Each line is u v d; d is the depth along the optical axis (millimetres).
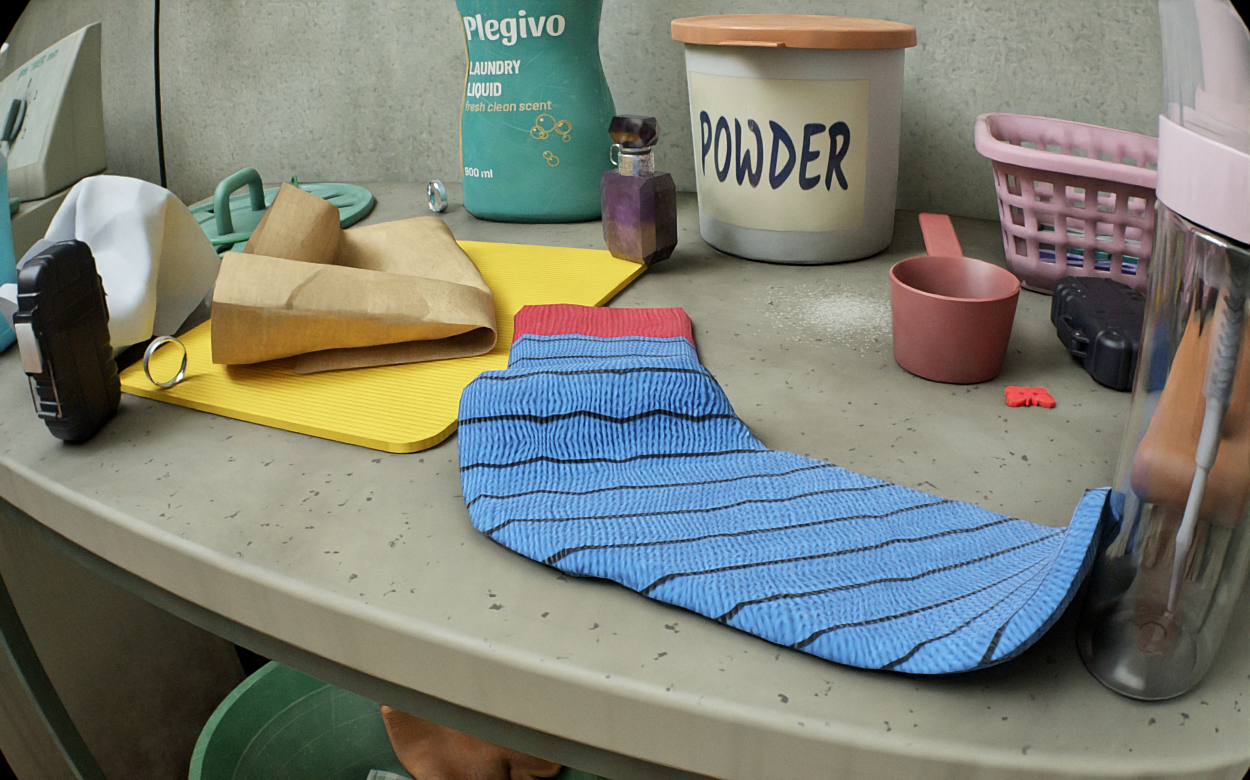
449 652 232
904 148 573
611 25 613
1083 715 186
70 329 318
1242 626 198
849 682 208
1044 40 501
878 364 365
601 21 614
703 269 478
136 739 840
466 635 231
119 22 790
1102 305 358
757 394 346
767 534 250
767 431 320
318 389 358
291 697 789
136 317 393
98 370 339
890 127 458
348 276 367
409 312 363
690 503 267
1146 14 457
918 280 374
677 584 235
